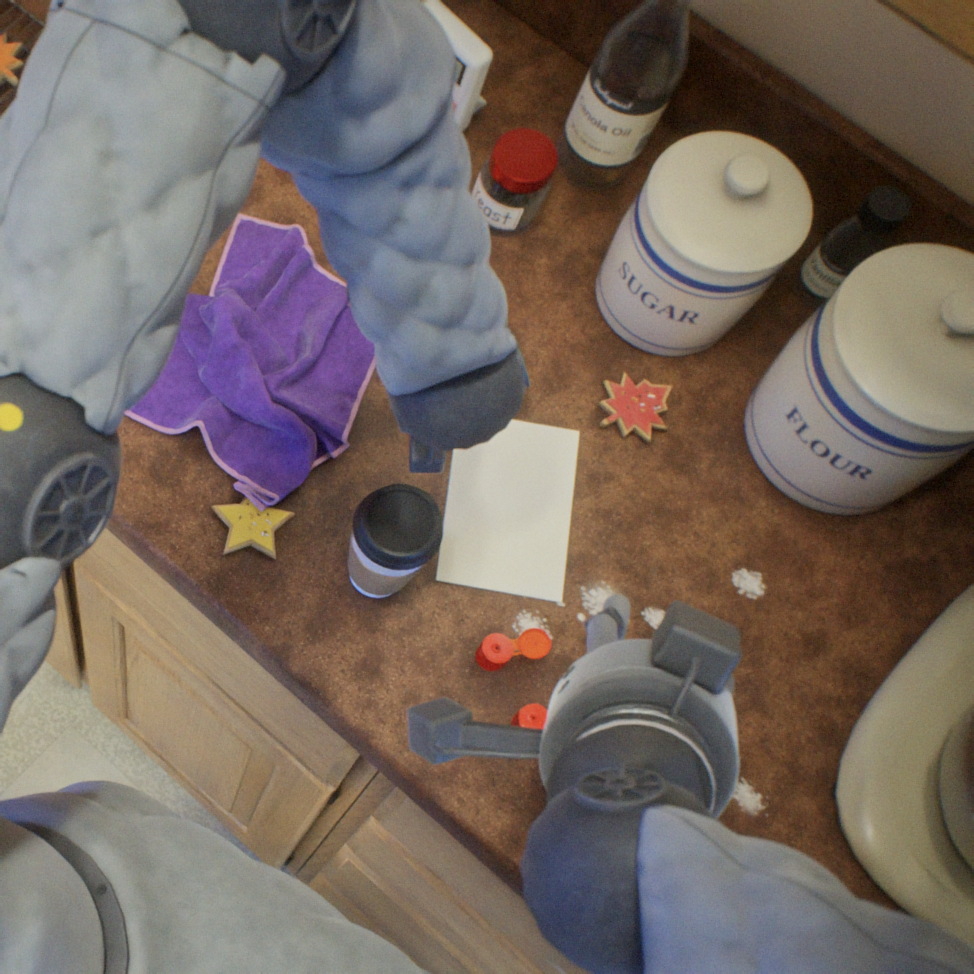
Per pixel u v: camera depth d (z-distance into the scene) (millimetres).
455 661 1038
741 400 1104
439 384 728
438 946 1397
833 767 1014
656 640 586
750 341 1120
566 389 1107
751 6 1062
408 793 1038
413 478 1084
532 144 1091
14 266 448
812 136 1083
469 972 1381
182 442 1093
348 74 483
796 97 1072
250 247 1144
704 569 1061
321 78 478
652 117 1077
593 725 563
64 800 744
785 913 394
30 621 496
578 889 472
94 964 655
